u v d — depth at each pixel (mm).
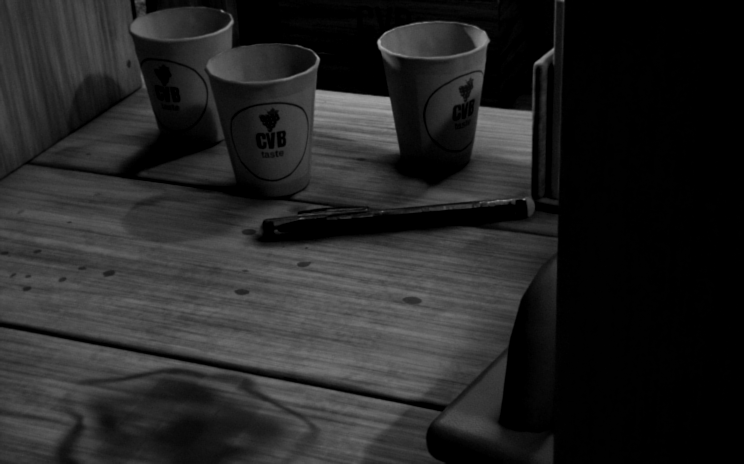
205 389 549
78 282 642
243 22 2412
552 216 680
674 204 173
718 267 175
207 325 598
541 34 2281
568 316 188
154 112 785
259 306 611
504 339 574
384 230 676
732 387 183
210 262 653
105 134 815
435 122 716
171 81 758
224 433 520
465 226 675
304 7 2063
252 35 2418
